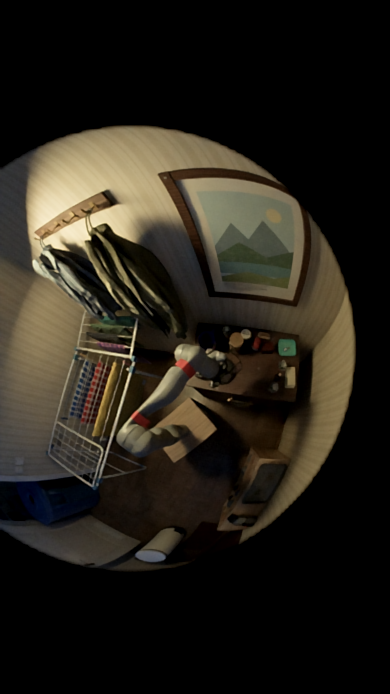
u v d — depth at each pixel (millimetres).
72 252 746
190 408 1134
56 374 1338
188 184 320
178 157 234
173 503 1384
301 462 482
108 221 559
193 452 1543
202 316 1053
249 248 456
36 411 1194
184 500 1352
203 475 1395
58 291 1257
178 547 986
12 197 403
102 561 619
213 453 1445
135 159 274
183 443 1068
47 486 1302
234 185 254
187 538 1041
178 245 595
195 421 1087
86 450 1594
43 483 1310
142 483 1633
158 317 922
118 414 1078
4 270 865
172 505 1377
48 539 778
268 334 847
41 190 401
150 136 161
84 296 932
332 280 273
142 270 591
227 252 522
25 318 1067
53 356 1300
